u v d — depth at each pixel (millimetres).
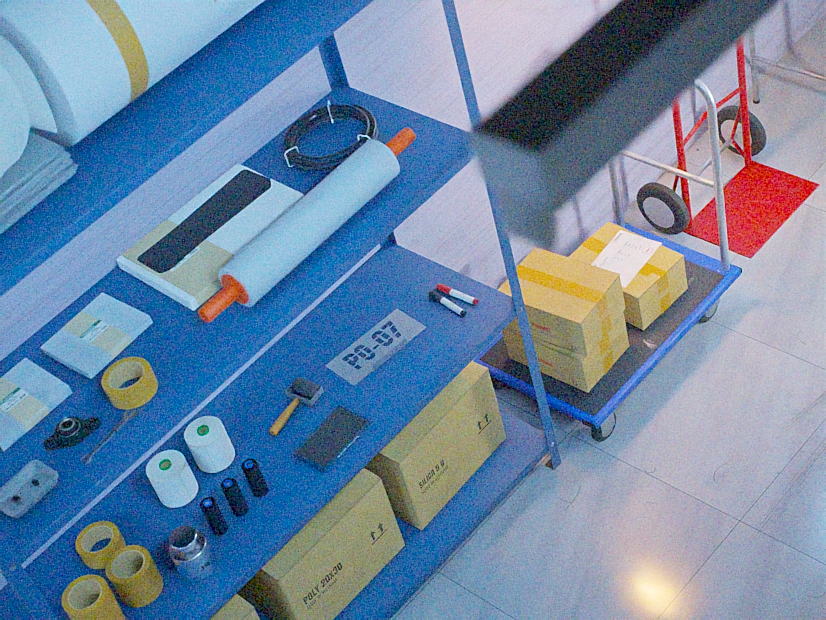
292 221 3420
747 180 5182
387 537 4175
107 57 2855
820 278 4795
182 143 2962
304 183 3686
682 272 4612
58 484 3150
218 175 3758
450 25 3414
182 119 2998
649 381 4647
